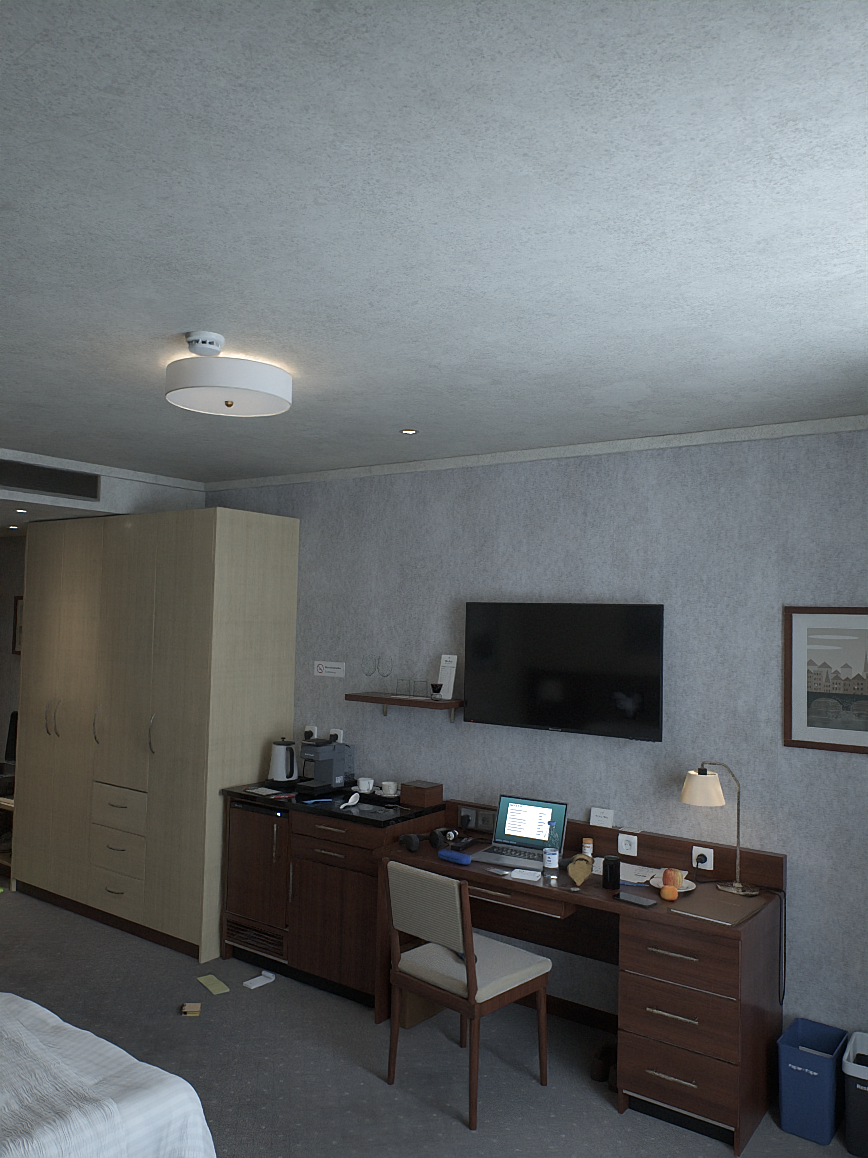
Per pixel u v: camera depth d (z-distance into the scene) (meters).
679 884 3.290
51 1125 1.865
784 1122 3.026
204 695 4.469
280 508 5.076
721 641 3.566
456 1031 3.721
